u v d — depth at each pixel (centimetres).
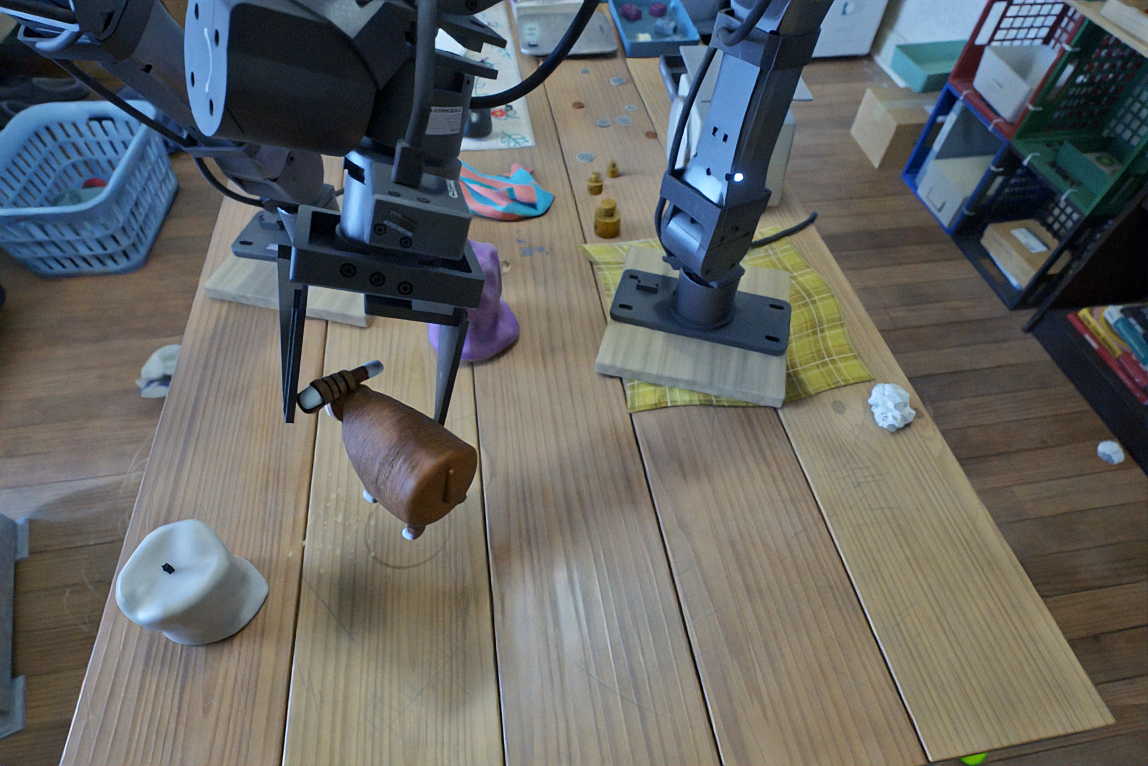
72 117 185.9
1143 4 141.2
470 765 43.5
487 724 45.1
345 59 26.8
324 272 32.3
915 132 209.9
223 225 77.6
